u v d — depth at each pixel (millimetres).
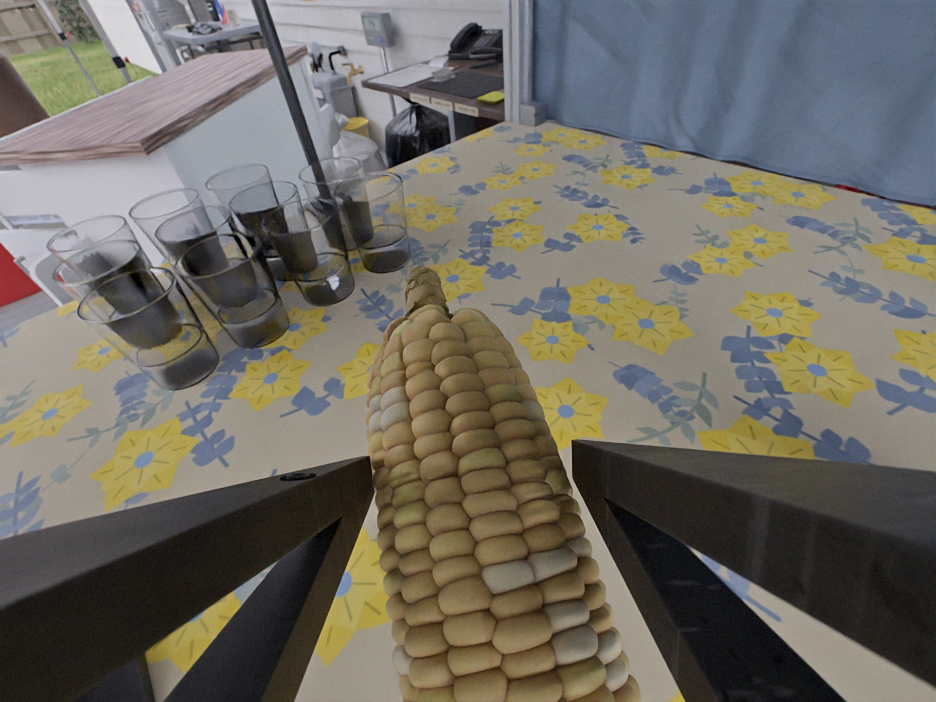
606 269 497
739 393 358
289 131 1393
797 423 333
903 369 358
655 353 398
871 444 314
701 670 55
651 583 66
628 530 75
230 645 63
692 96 651
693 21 602
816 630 240
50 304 2171
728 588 64
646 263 498
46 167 956
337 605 274
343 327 471
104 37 2124
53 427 409
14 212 1089
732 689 53
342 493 84
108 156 869
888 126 516
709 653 56
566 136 801
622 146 742
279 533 62
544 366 401
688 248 510
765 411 343
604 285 477
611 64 722
